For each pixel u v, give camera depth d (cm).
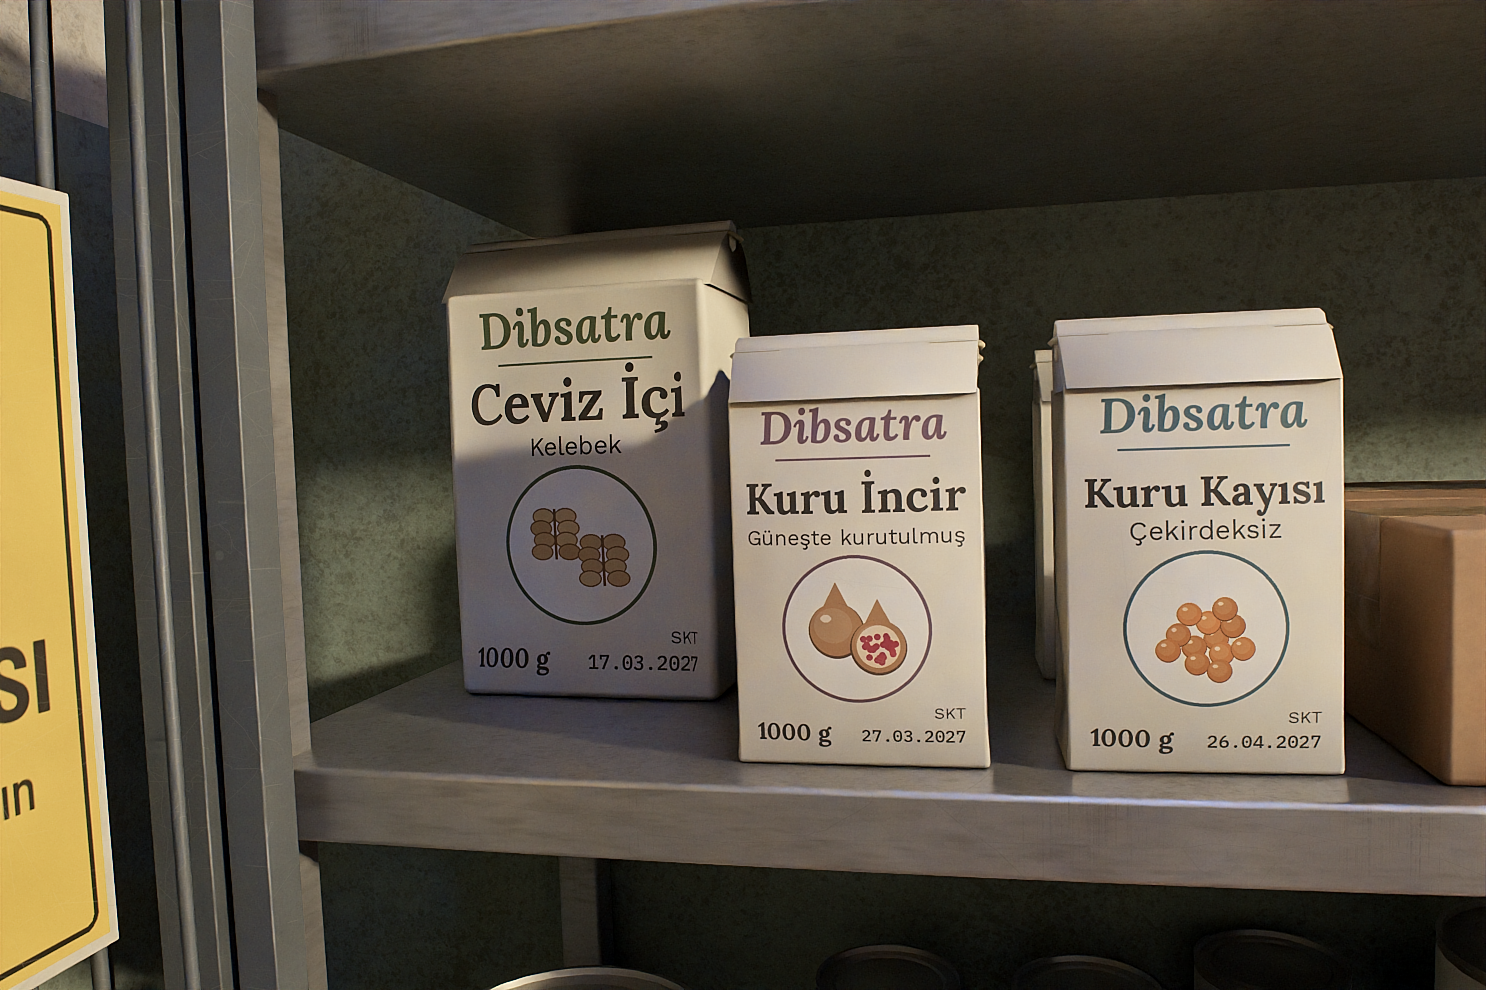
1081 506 44.4
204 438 45.6
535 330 61.3
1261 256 80.4
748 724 48.0
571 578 61.5
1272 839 40.6
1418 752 43.4
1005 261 84.5
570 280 61.4
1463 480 72.6
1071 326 46.2
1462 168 73.7
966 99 55.9
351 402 97.6
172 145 44.7
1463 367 77.8
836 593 46.2
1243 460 42.8
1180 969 84.7
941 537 45.5
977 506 45.4
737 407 47.3
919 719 46.2
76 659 36.2
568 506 61.1
